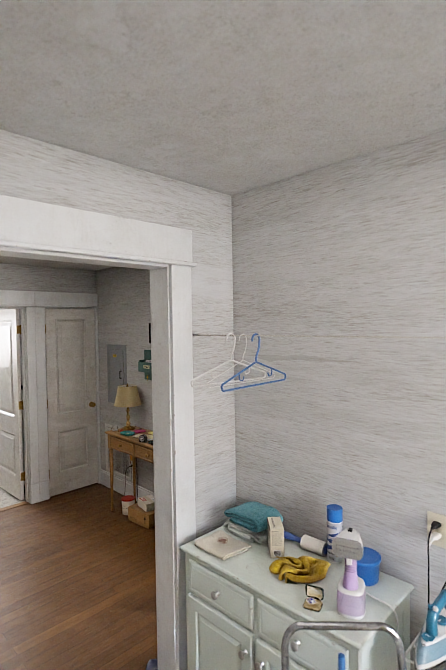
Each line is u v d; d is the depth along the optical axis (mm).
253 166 1755
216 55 1025
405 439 1568
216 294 2081
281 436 1969
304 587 1539
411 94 1216
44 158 1490
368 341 1658
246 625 1585
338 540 1354
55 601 2888
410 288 1540
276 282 1965
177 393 1884
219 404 2098
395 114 1332
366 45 997
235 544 1828
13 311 4540
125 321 4589
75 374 4836
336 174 1736
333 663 1328
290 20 910
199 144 1531
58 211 1498
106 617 2722
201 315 2012
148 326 4294
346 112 1315
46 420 4582
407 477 1566
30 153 1457
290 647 1410
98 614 2751
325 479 1810
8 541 3707
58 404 4699
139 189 1767
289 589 1528
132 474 4568
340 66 1077
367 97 1228
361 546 1325
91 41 967
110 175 1672
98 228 1606
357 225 1677
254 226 2049
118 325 4690
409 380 1552
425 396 1514
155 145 1534
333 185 1747
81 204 1588
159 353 1927
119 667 2322
